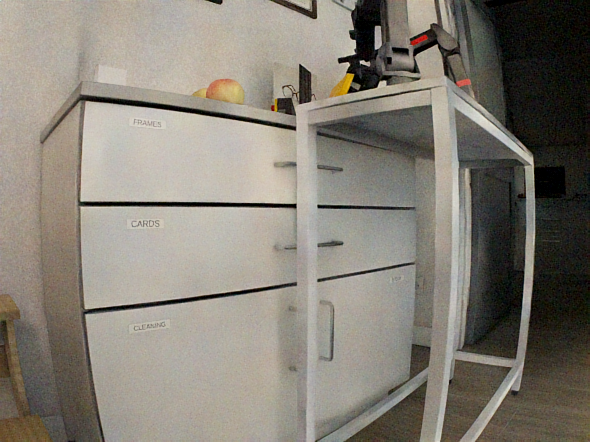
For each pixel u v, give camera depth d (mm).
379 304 1119
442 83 564
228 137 767
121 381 619
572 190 4024
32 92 873
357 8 981
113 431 600
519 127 4506
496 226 2071
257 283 822
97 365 591
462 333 1788
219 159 755
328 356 976
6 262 846
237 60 1330
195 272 724
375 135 932
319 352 953
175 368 692
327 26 1647
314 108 737
